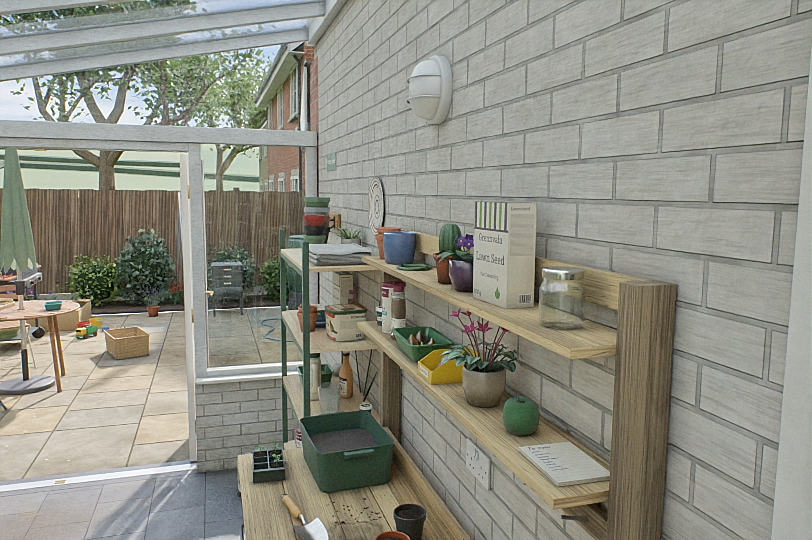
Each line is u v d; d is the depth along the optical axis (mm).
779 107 774
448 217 1865
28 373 5748
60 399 5433
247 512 1873
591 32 1148
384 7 2469
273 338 7742
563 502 987
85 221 9947
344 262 2500
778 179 778
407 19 2192
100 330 8091
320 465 1977
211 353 7005
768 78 788
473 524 1745
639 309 934
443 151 1890
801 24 743
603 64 1116
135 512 3547
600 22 1121
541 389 1360
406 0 2197
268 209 10775
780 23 770
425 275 1775
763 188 800
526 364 1423
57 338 6041
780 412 785
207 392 4003
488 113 1580
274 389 4131
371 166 2736
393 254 2022
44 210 9755
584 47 1171
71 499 3688
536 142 1352
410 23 2161
